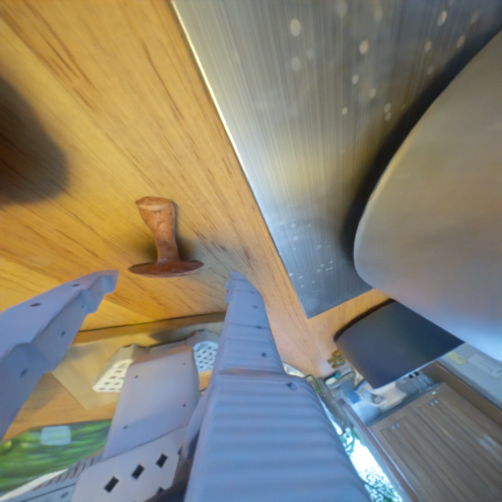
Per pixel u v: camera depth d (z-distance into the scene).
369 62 0.078
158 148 0.074
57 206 0.074
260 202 0.104
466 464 1.456
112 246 0.093
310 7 0.061
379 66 0.080
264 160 0.089
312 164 0.100
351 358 0.357
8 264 0.081
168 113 0.068
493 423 1.599
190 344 0.149
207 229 0.107
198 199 0.093
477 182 0.068
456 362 1.702
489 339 0.090
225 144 0.081
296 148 0.091
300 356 0.417
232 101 0.070
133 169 0.075
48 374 0.140
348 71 0.077
